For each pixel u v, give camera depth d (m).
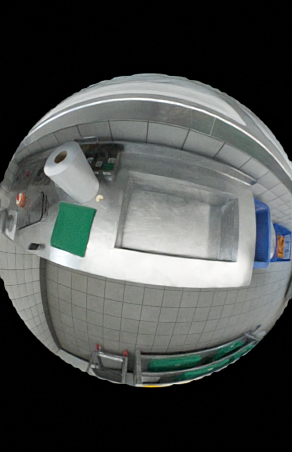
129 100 0.083
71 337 1.128
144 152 0.534
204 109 0.085
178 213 0.692
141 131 0.441
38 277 1.070
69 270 1.288
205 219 0.698
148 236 0.665
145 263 0.481
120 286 1.309
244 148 0.114
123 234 0.658
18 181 0.447
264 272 1.436
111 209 0.500
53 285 1.238
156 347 1.210
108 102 0.083
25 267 0.838
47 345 0.585
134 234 0.662
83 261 0.466
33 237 0.457
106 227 0.490
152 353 1.188
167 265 0.485
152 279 0.475
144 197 0.691
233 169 0.504
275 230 0.933
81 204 0.495
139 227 0.668
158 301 1.311
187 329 1.273
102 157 0.526
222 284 0.487
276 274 1.450
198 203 0.708
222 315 1.317
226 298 1.354
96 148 0.465
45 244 0.460
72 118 0.096
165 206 0.692
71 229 0.471
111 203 0.503
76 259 0.464
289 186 0.116
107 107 0.091
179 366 0.903
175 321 1.284
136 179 0.588
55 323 1.138
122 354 1.156
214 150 0.467
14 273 0.617
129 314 1.268
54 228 0.462
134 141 0.508
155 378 0.628
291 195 0.436
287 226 0.956
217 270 0.494
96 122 0.378
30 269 0.928
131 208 0.679
